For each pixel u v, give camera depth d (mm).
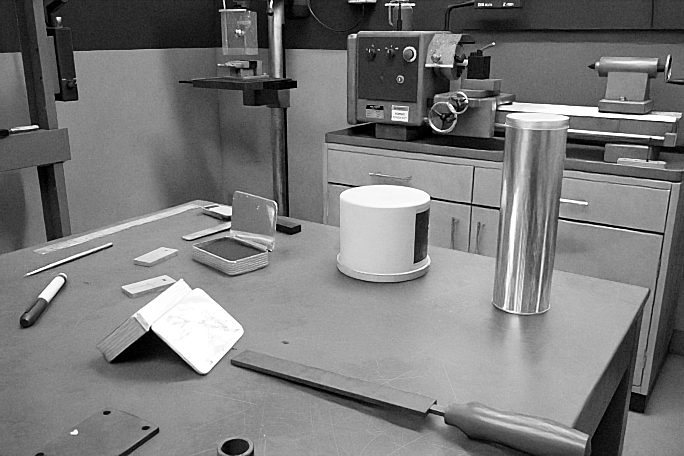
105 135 2909
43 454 486
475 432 499
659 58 2196
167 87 3157
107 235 1019
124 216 3069
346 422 533
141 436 505
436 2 2652
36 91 2355
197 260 901
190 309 654
